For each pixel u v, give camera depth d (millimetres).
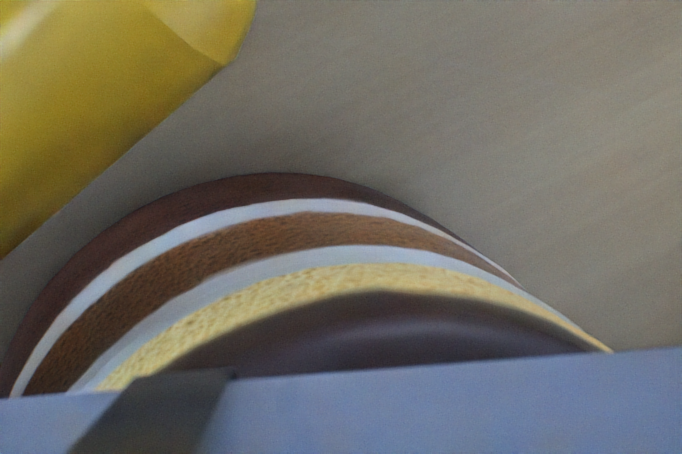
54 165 152
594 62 236
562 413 95
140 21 145
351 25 225
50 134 150
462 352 157
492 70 232
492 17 230
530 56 233
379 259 176
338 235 185
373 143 230
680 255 247
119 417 92
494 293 171
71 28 146
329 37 225
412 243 186
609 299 246
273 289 168
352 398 102
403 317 156
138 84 149
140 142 221
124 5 145
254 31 222
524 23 232
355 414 99
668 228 245
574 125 237
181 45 148
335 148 229
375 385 105
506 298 170
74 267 213
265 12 222
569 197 240
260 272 174
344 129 228
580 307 245
